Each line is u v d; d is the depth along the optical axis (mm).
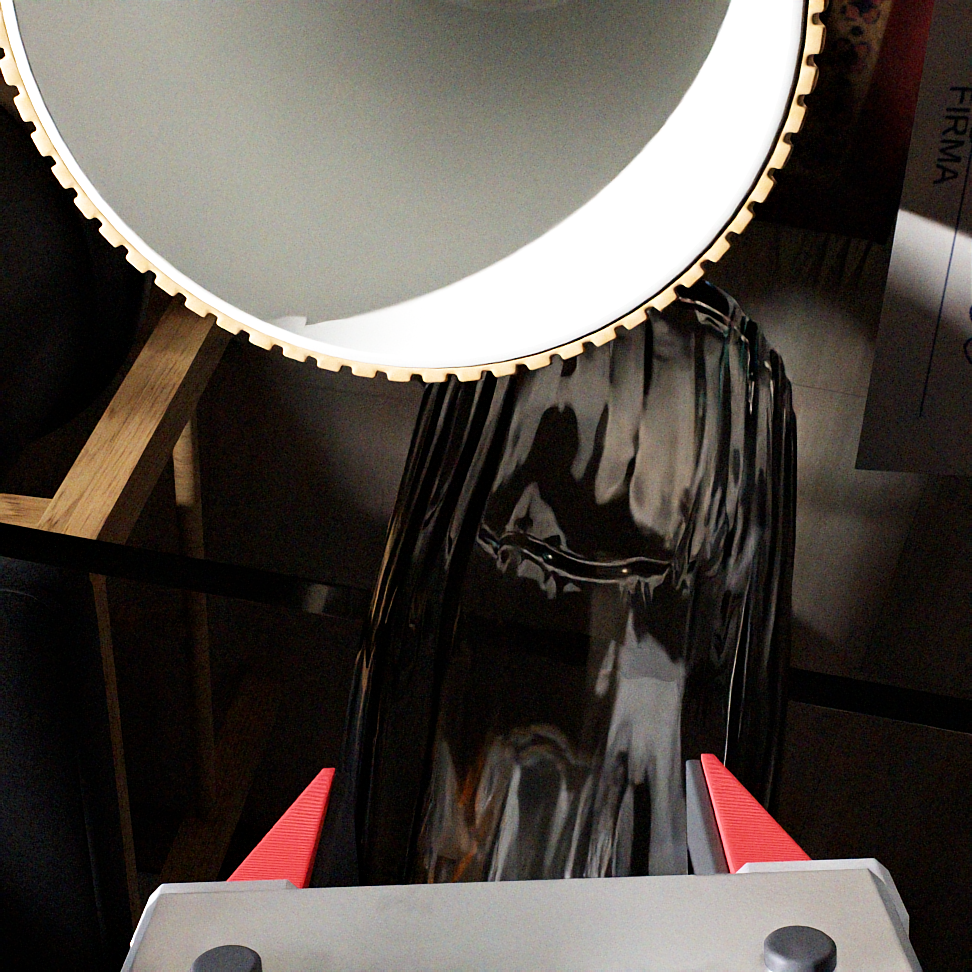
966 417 337
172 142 226
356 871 207
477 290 228
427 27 289
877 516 1267
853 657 1354
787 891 143
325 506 1335
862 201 1110
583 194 237
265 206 234
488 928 140
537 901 144
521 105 268
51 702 831
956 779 1419
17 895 914
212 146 233
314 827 188
